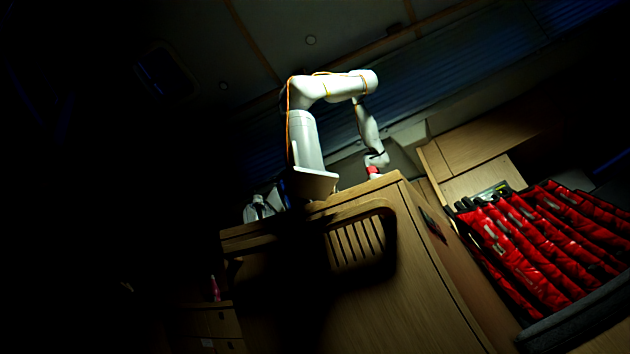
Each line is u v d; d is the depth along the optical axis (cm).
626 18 222.0
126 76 96.5
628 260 92.0
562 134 197.3
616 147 205.0
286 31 150.0
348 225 65.1
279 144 152.9
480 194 153.4
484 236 101.5
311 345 38.2
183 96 125.0
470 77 187.3
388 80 180.7
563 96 193.7
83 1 66.1
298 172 60.0
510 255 94.2
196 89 128.7
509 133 178.1
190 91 128.0
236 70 141.4
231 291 42.6
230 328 59.9
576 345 57.6
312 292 49.7
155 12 101.4
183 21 113.5
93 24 74.0
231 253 47.7
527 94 201.0
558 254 93.2
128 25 91.6
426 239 63.8
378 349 41.4
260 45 144.6
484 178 160.4
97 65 79.7
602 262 90.1
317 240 60.8
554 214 104.8
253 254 53.7
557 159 204.7
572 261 91.0
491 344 44.7
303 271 53.6
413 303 51.5
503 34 201.4
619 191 142.5
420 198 84.9
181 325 44.0
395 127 170.3
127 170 88.9
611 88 194.6
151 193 102.9
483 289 84.3
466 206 120.4
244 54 141.0
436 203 168.8
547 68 203.4
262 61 148.0
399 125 171.1
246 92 149.7
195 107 132.5
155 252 73.8
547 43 199.6
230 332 58.0
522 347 58.5
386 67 184.5
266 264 52.5
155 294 48.3
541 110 187.8
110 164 74.1
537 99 193.6
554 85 200.1
